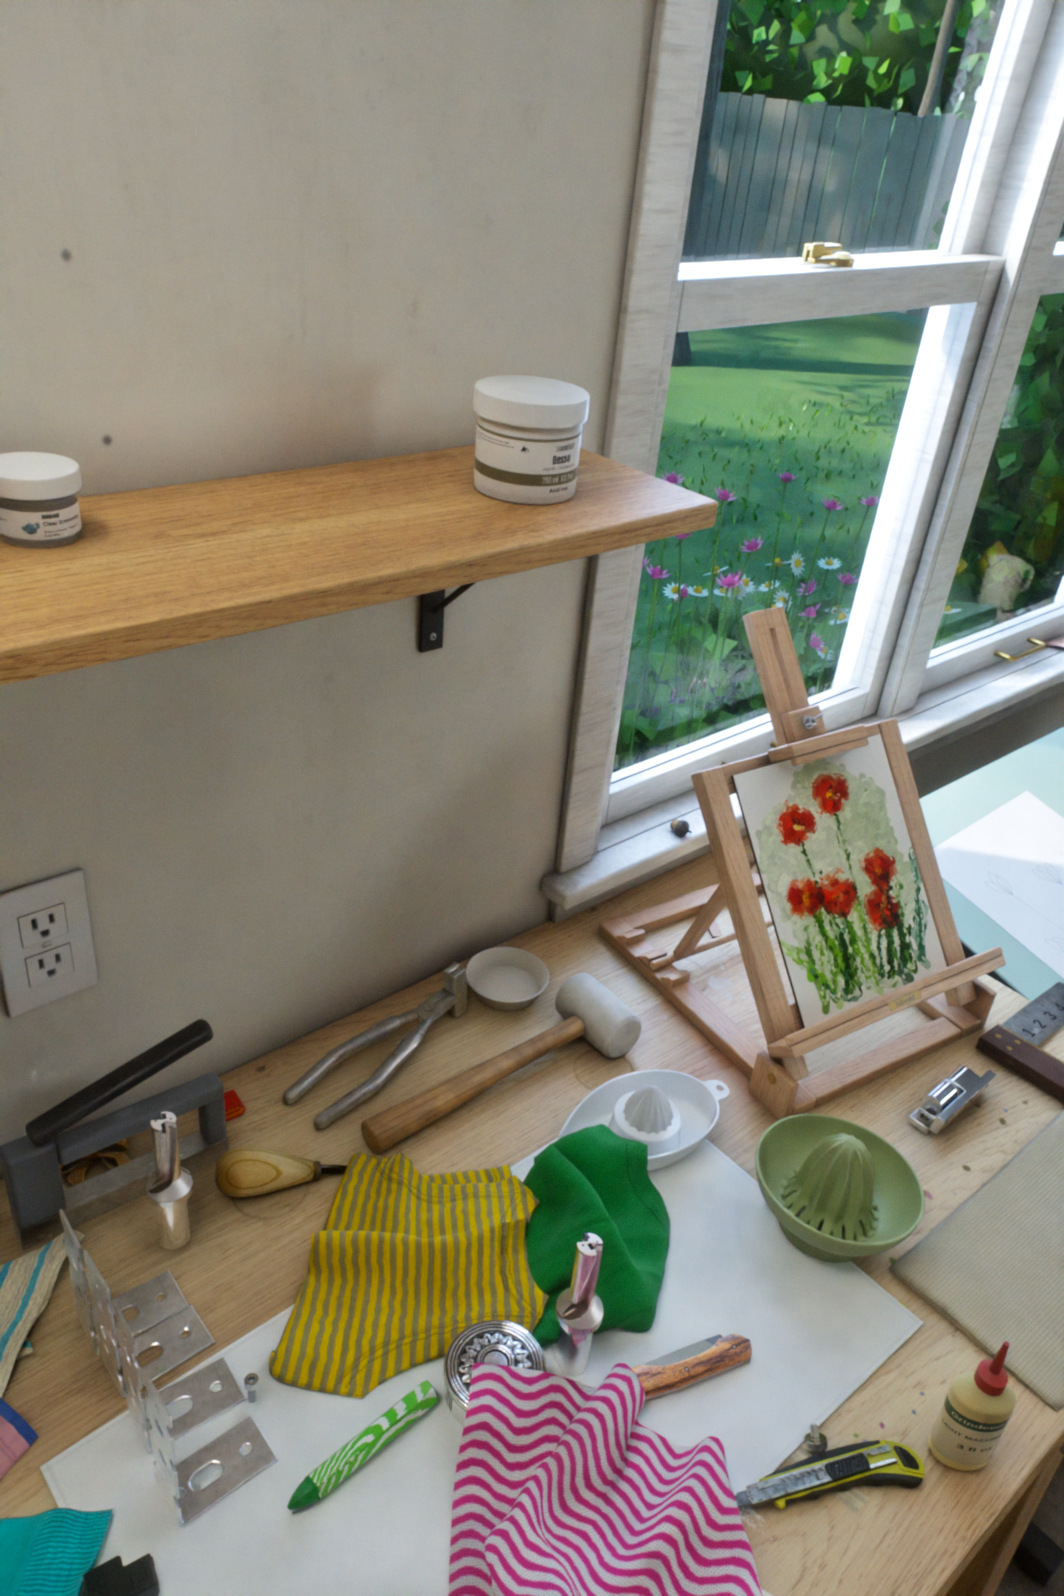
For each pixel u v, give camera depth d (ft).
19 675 1.977
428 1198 3.325
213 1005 3.533
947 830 5.169
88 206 2.343
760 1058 3.727
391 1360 2.903
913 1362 3.071
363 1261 3.083
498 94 2.809
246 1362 2.898
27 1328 2.895
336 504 2.694
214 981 3.490
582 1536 2.607
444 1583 2.534
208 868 3.278
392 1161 3.379
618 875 4.405
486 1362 2.838
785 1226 3.213
